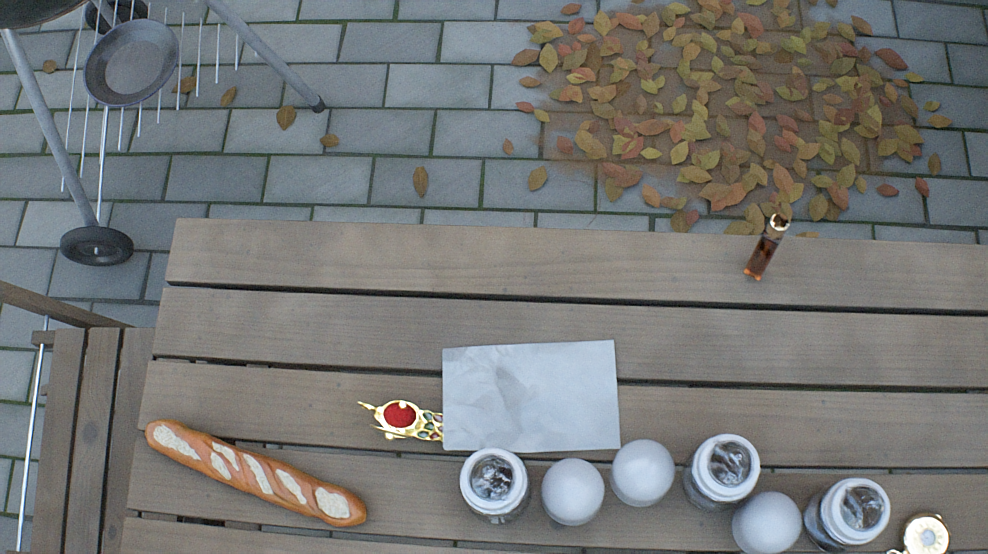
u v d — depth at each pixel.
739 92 1.851
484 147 1.860
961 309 0.923
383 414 0.902
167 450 0.905
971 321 0.915
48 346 1.318
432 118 1.897
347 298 0.977
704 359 0.924
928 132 1.805
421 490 0.897
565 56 1.904
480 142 1.864
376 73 1.946
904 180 1.768
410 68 1.943
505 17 1.977
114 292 1.803
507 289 0.968
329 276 0.988
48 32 2.074
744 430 0.895
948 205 1.741
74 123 1.966
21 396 1.736
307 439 0.924
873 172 1.771
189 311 0.984
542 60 1.910
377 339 0.958
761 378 0.913
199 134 1.926
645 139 1.828
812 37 1.890
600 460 0.896
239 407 0.941
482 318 0.958
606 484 0.886
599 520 0.874
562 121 1.860
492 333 0.951
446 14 1.989
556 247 0.981
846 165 1.780
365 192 1.842
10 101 2.004
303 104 1.931
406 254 0.991
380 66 1.952
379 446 0.916
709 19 1.922
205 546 0.889
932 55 1.872
